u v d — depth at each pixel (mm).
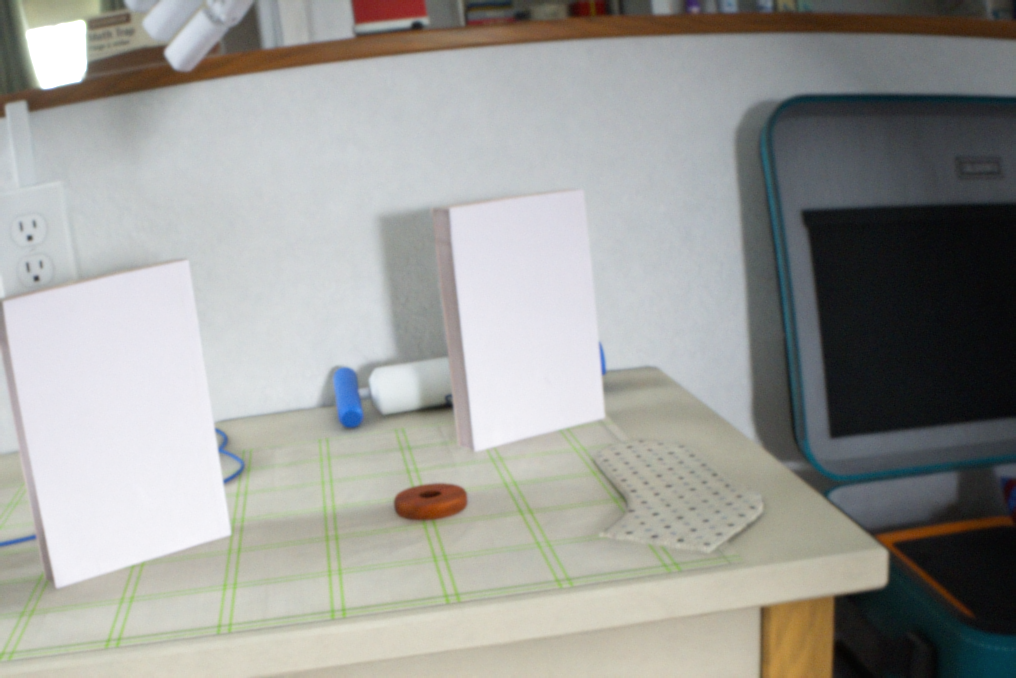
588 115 1122
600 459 918
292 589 768
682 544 739
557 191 974
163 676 715
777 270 1116
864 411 1140
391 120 1124
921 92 1105
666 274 1174
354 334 1193
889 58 1095
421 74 1110
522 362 986
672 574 709
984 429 1142
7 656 729
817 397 1141
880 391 1136
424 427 1079
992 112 1071
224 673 715
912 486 1110
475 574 749
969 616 803
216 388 1208
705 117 1121
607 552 753
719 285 1177
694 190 1146
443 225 940
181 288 818
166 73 1103
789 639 742
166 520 853
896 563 923
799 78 1105
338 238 1162
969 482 1109
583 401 1020
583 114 1122
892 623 946
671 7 5802
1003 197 1099
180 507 856
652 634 745
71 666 713
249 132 1127
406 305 1184
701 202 1150
